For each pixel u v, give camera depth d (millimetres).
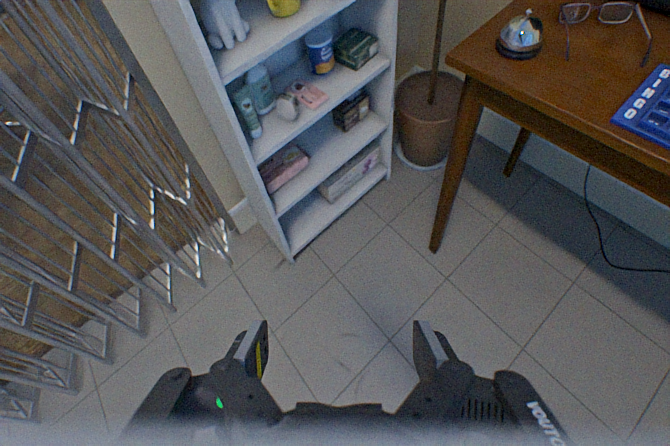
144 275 1392
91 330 1299
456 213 1330
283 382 1095
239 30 743
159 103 949
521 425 100
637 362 978
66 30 614
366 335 1134
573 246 1188
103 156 1853
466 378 121
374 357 1093
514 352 1040
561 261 1167
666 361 969
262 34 764
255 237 1414
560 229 1229
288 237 1307
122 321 1111
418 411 99
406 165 1489
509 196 1334
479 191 1367
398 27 1393
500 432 119
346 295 1219
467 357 1052
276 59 1056
